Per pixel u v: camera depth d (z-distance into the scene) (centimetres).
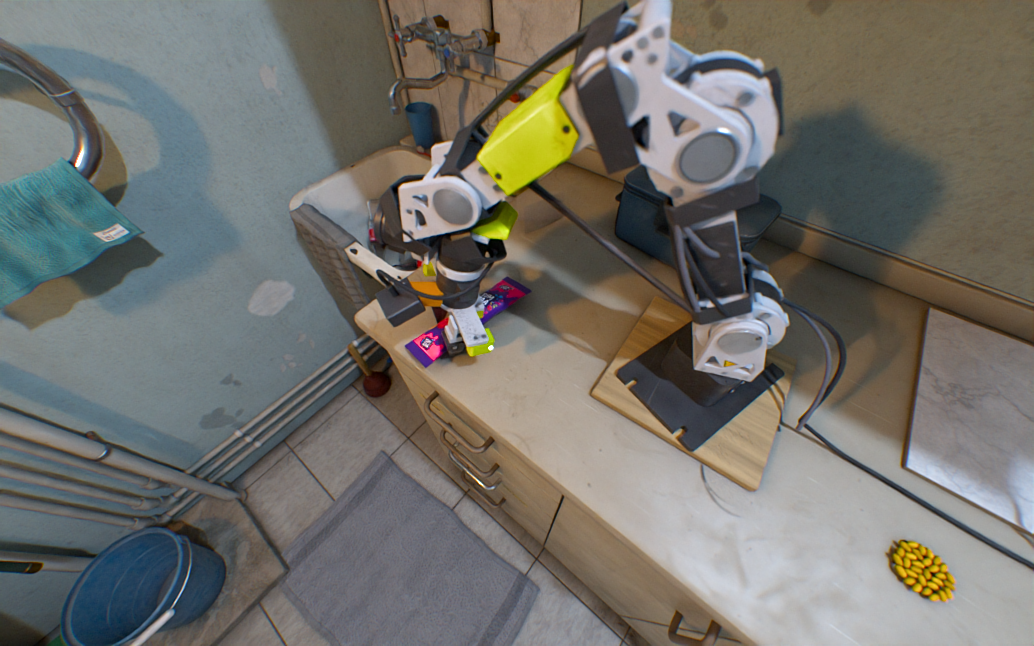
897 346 51.5
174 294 84.8
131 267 76.3
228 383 106.7
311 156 92.9
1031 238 46.2
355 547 113.2
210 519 115.7
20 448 72.2
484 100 87.2
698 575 35.9
